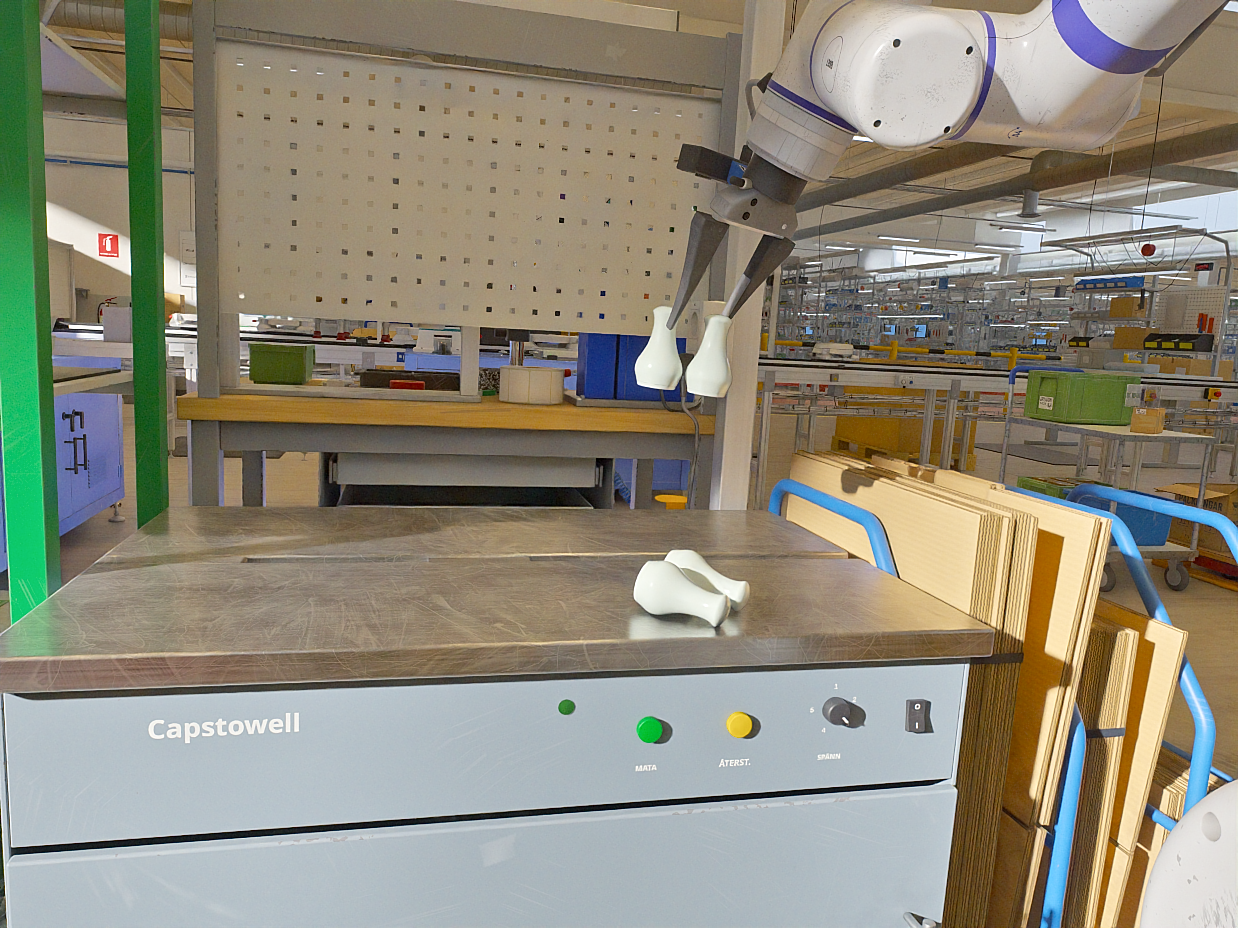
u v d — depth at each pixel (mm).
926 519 1081
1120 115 715
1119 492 1505
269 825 755
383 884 770
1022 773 1078
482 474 1522
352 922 769
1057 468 8255
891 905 900
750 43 1346
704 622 843
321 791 761
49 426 861
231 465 5958
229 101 1303
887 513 1170
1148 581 1210
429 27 1326
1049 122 717
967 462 7749
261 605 822
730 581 880
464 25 1337
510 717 791
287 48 1310
